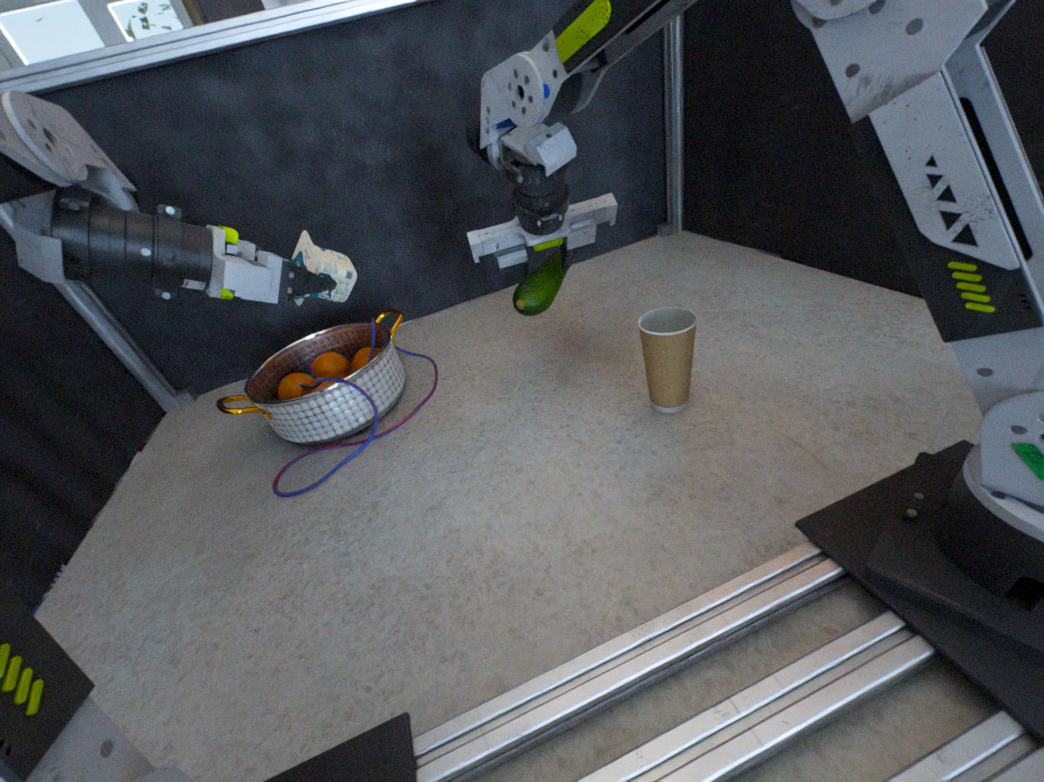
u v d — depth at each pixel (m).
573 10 0.307
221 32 0.661
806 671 0.283
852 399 0.505
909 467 0.378
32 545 0.556
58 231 0.313
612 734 0.304
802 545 0.350
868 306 0.647
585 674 0.315
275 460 0.670
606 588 0.389
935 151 0.205
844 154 0.665
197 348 0.891
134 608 0.493
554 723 0.297
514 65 0.369
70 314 0.761
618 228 1.060
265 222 0.821
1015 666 0.258
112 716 0.396
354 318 0.967
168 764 0.352
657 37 0.885
